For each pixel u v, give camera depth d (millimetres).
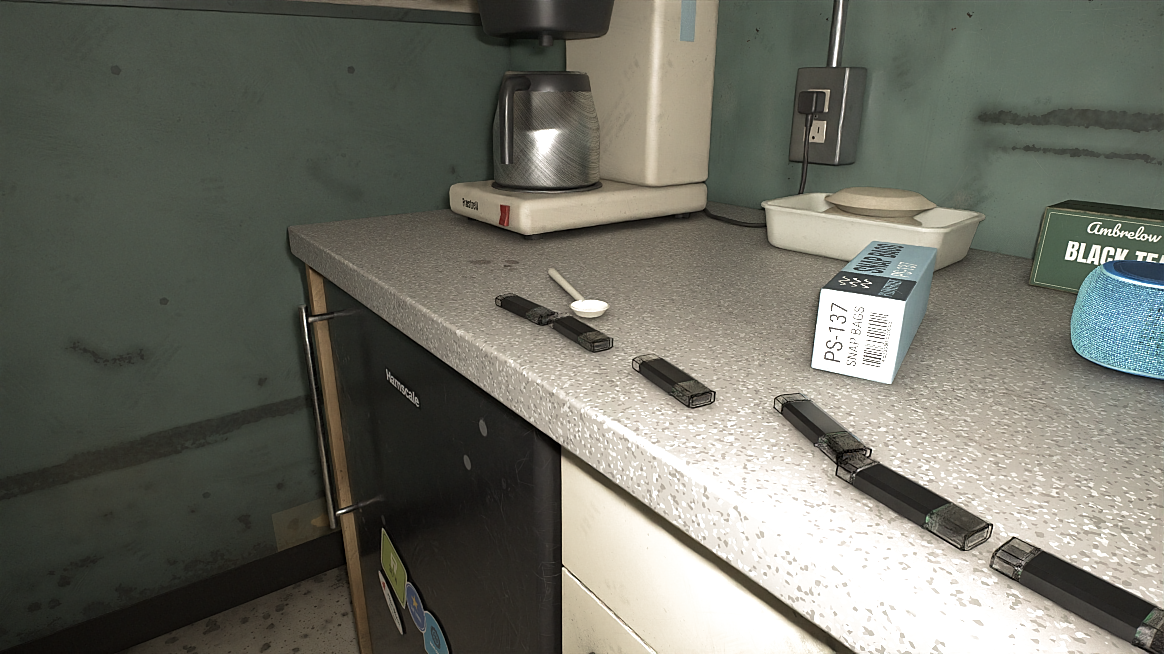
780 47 941
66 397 1175
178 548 1362
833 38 840
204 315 1274
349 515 1054
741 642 375
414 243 786
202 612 1428
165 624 1387
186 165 1189
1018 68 711
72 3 1035
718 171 1078
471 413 590
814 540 272
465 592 693
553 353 462
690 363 446
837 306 418
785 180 979
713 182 1091
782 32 934
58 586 1248
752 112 1002
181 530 1356
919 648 238
